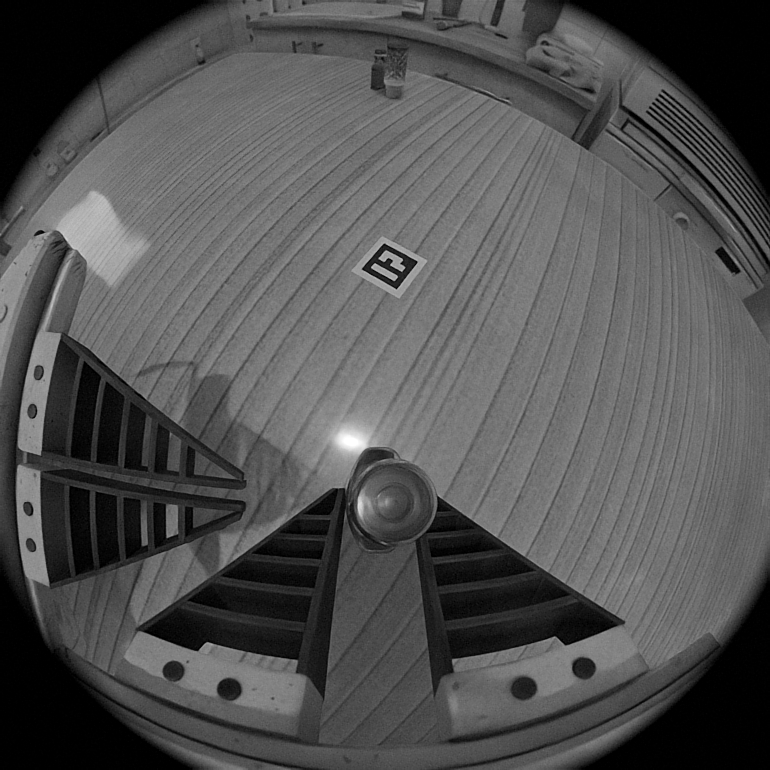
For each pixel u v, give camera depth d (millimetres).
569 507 224
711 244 404
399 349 243
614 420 245
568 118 489
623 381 255
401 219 273
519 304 261
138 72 585
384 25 430
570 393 246
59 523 53
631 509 227
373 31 457
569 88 401
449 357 244
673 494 233
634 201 334
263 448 218
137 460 71
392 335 245
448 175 295
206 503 72
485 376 243
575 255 284
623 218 317
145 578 181
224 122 307
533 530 218
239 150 289
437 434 230
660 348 270
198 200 267
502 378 244
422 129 316
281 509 209
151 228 256
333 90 336
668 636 191
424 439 229
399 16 464
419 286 257
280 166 283
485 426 234
